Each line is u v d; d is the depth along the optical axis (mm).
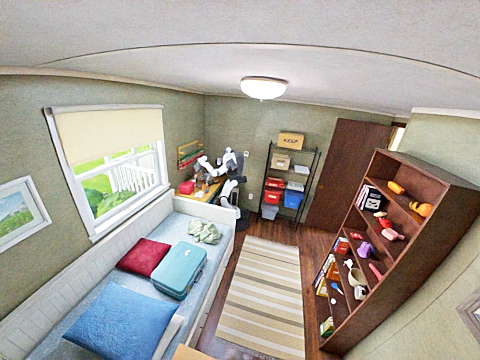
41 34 338
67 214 1061
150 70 966
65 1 220
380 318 1005
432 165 881
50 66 749
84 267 1160
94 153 1164
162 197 2035
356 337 1158
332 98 1582
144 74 1132
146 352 791
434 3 154
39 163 851
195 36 419
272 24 321
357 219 1482
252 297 1809
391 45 311
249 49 494
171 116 2017
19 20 242
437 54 283
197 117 2661
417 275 799
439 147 876
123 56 639
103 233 1368
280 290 1907
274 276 2076
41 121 819
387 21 232
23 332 734
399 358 784
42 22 276
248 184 3161
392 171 1237
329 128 2393
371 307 984
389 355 862
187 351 825
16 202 756
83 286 1167
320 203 2786
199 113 2698
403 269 810
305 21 291
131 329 853
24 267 813
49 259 964
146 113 1586
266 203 3082
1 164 667
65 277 1018
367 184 1335
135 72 1051
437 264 740
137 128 1518
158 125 1790
